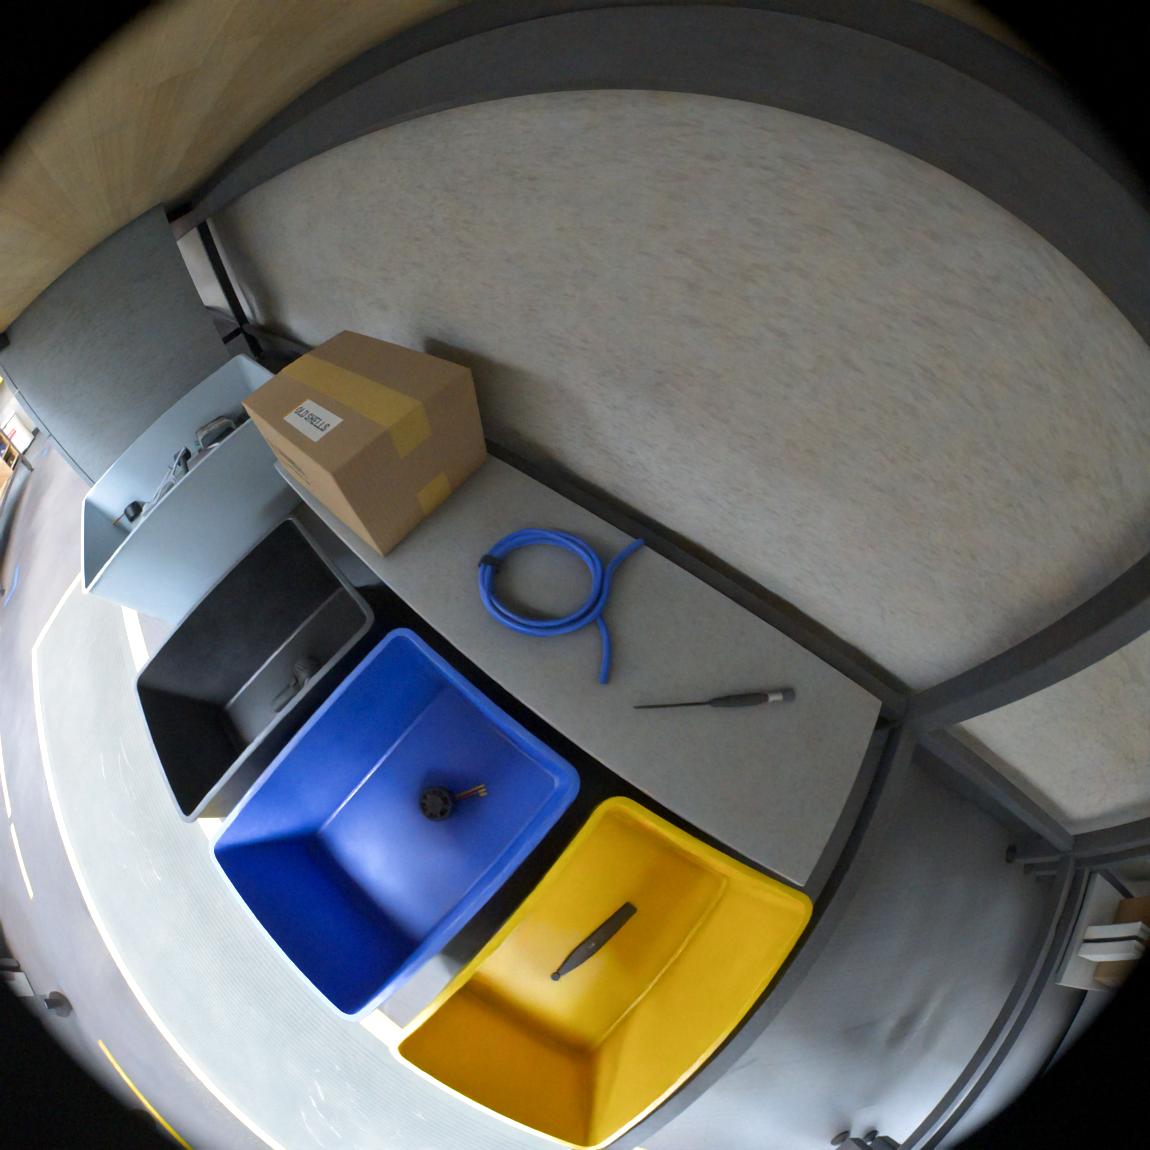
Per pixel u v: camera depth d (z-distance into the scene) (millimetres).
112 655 551
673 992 300
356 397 396
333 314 684
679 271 274
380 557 462
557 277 349
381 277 504
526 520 489
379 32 105
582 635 412
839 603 414
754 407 328
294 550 537
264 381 667
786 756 340
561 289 359
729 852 446
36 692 448
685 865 438
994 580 240
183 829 400
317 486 430
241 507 628
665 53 77
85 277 287
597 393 443
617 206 254
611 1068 226
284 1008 263
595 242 295
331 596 648
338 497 382
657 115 170
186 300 572
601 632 408
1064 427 124
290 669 576
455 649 609
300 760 357
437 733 537
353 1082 201
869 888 381
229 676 518
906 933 317
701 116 156
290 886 324
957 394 186
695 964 320
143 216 326
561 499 506
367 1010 197
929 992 226
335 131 185
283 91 157
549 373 466
